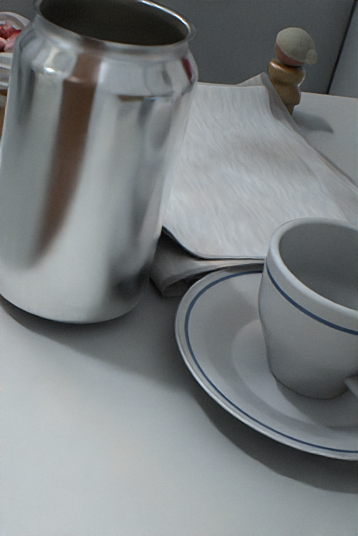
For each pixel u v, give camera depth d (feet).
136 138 0.965
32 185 1.030
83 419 1.066
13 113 1.006
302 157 1.603
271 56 3.136
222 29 3.022
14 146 1.026
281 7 2.988
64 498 0.978
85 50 0.912
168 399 1.109
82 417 1.068
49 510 0.964
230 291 1.224
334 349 1.012
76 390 1.100
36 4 0.956
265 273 1.060
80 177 0.997
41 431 1.044
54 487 0.987
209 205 1.400
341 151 1.694
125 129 0.953
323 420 1.095
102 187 1.005
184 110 0.982
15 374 1.106
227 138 1.585
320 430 1.067
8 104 1.019
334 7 3.015
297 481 1.039
